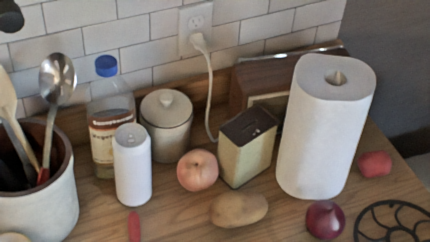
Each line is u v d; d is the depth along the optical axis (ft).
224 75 4.451
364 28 4.876
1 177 3.659
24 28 3.637
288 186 4.125
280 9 4.360
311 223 3.870
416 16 5.036
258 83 4.141
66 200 3.651
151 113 4.029
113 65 3.570
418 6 4.960
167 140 4.092
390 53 5.232
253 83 4.138
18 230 3.580
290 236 3.955
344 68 3.708
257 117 4.030
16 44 3.688
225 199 3.872
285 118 3.969
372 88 3.608
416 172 5.795
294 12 4.440
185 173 3.974
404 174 4.341
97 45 3.931
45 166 3.678
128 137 3.691
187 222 3.975
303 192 4.104
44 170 3.668
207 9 4.063
